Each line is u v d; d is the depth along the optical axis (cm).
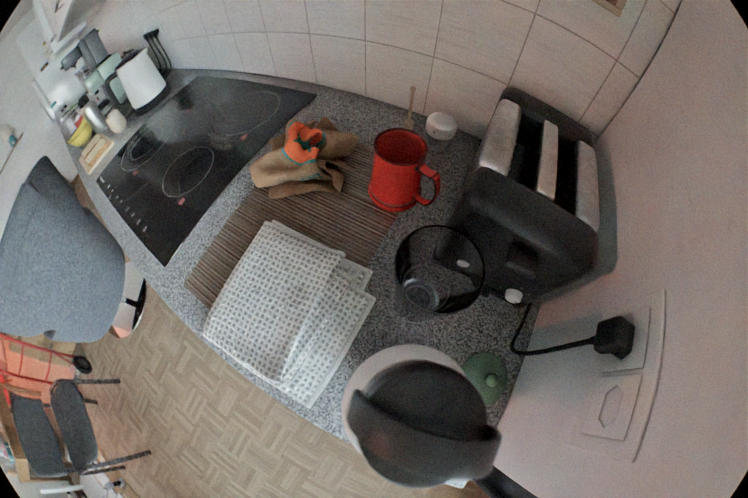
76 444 39.9
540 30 25.4
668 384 8.5
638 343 13.3
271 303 34.1
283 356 30.8
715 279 7.0
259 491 84.2
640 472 6.2
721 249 6.7
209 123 53.2
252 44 52.9
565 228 21.2
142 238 39.9
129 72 45.2
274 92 57.3
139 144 52.3
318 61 51.9
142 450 81.9
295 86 58.9
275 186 44.3
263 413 102.7
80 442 41.9
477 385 30.3
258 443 95.9
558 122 28.5
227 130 51.5
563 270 22.2
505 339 34.5
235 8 42.3
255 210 42.7
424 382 10.6
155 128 54.7
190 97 59.9
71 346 96.3
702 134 8.7
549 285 25.7
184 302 35.7
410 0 31.3
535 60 30.3
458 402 10.2
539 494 13.9
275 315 33.5
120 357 104.7
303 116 53.2
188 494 75.7
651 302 13.6
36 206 33.6
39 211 35.3
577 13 19.2
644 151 19.5
